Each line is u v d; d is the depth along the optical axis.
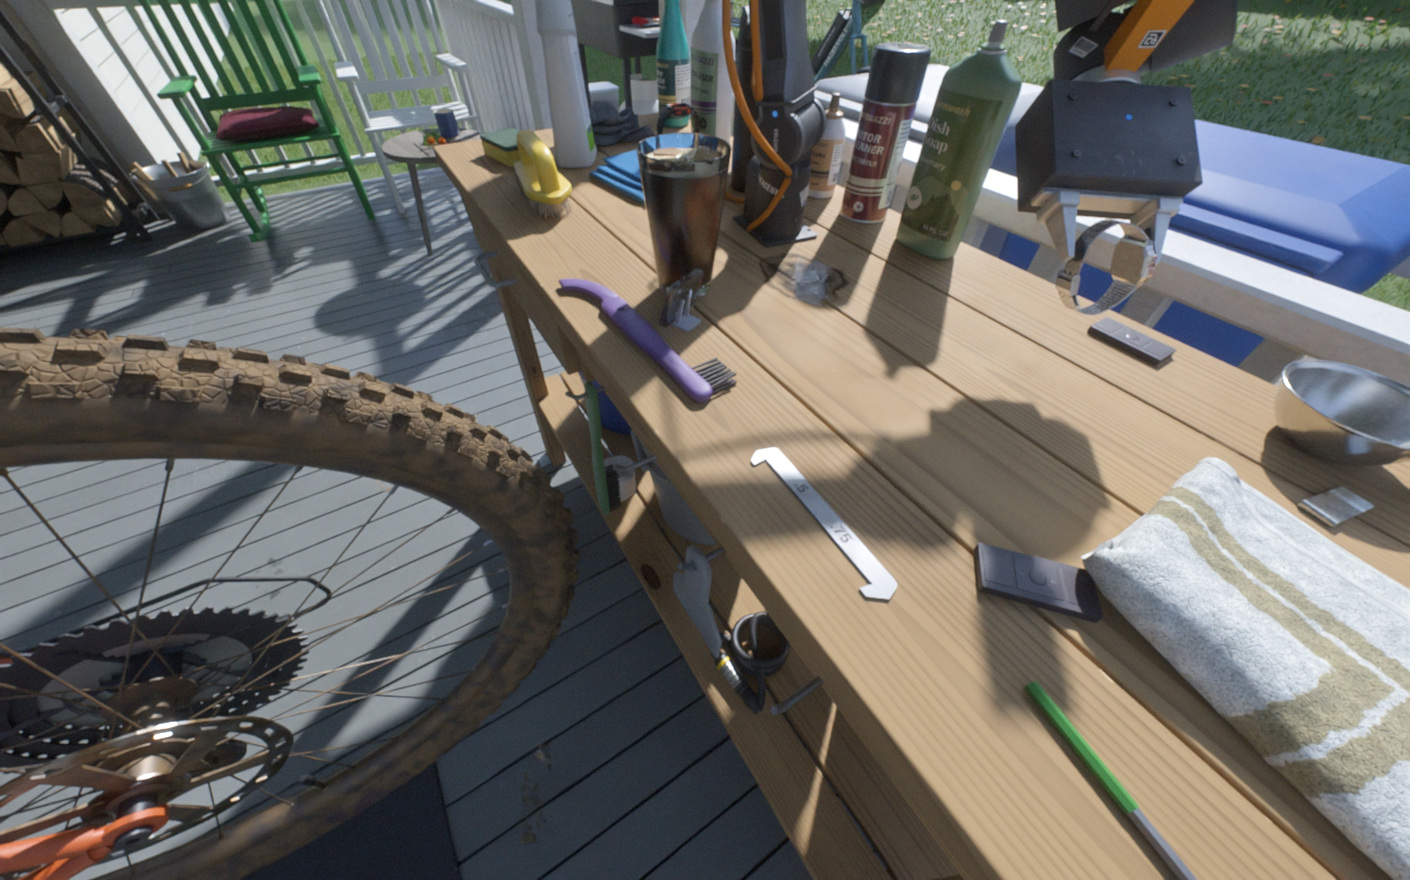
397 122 2.431
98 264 2.276
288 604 1.156
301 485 1.400
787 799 0.695
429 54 2.660
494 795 0.908
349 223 2.611
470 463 0.397
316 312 2.017
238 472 1.430
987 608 0.304
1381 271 0.621
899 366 0.471
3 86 1.976
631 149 0.916
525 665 0.639
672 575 0.932
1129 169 0.379
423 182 3.031
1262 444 0.404
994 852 0.224
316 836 0.613
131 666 0.430
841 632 0.293
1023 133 0.432
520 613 0.590
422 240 2.481
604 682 1.045
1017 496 0.365
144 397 0.260
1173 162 0.379
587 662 1.073
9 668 0.354
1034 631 0.295
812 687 0.347
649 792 0.913
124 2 2.193
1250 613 0.270
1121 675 0.278
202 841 0.563
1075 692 0.271
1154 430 0.414
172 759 0.394
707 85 0.860
